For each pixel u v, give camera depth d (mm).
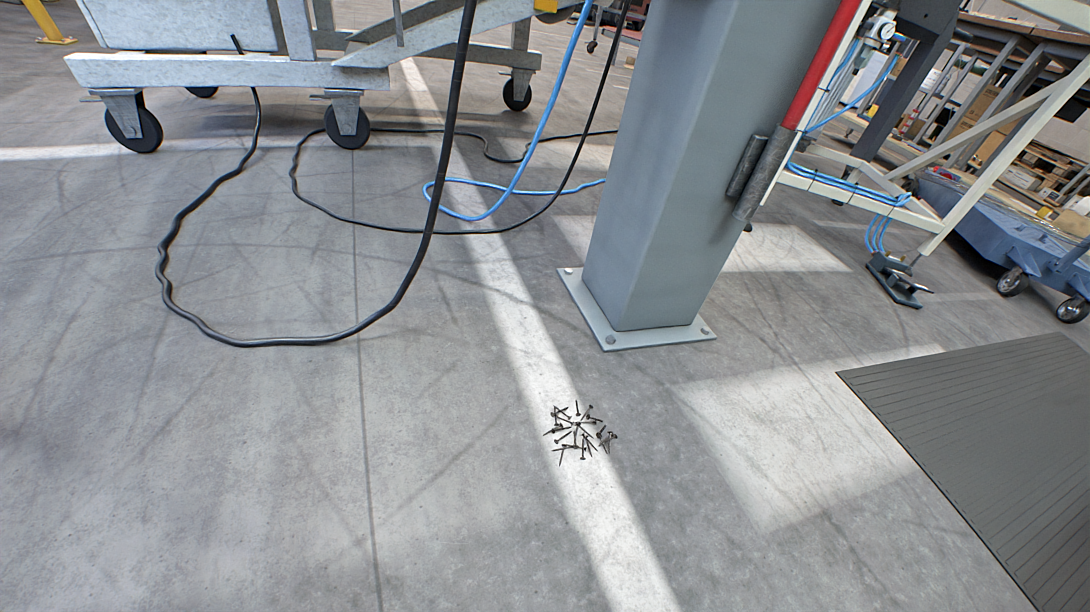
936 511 589
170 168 858
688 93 432
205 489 420
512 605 407
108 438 432
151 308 571
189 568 369
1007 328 1143
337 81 904
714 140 464
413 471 483
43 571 335
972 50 2658
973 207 1452
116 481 404
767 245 1114
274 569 386
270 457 459
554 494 497
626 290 646
